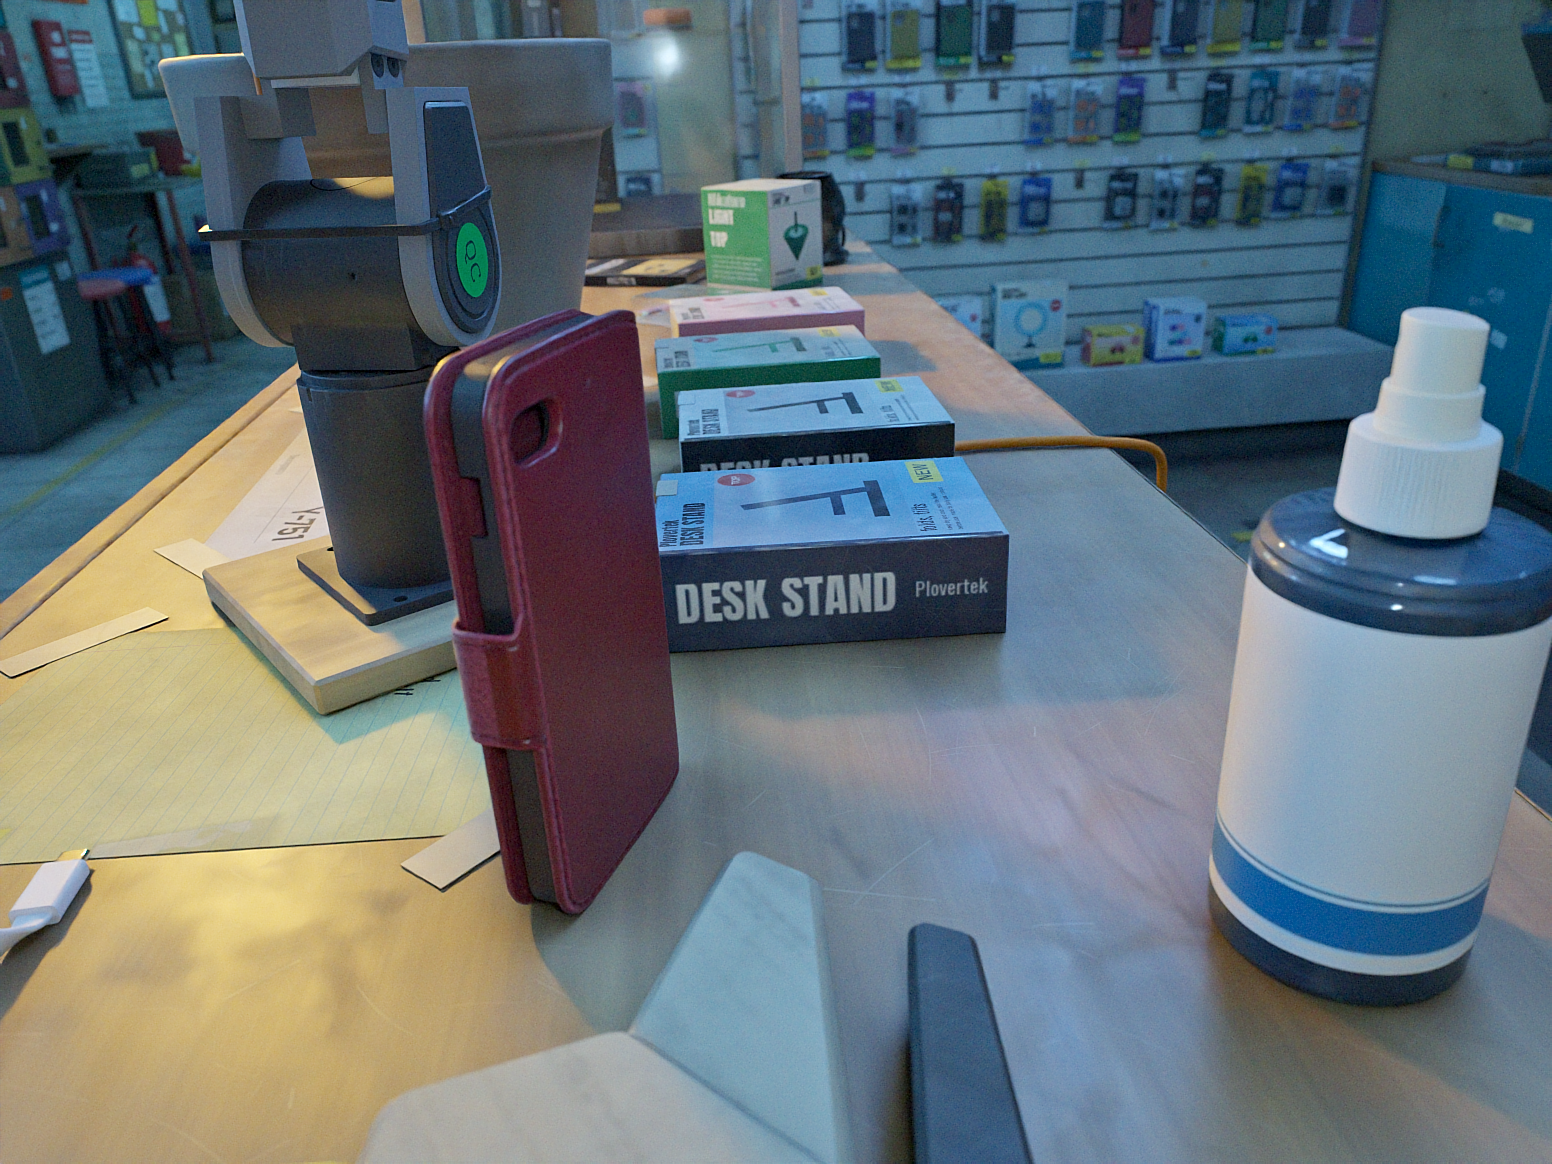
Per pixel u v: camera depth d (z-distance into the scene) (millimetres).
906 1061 248
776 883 260
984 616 425
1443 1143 224
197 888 313
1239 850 263
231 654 441
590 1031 260
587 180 673
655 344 720
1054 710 377
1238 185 3360
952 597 421
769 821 329
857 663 412
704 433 542
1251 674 249
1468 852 238
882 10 3081
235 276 403
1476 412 221
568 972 277
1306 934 253
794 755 359
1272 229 3422
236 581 470
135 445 4027
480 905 301
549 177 636
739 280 1079
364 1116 241
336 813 341
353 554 442
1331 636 227
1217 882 275
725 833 324
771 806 335
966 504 441
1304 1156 222
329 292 401
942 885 300
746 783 346
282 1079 251
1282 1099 235
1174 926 282
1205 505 3043
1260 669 245
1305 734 238
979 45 3114
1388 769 230
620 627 300
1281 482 3175
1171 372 3243
